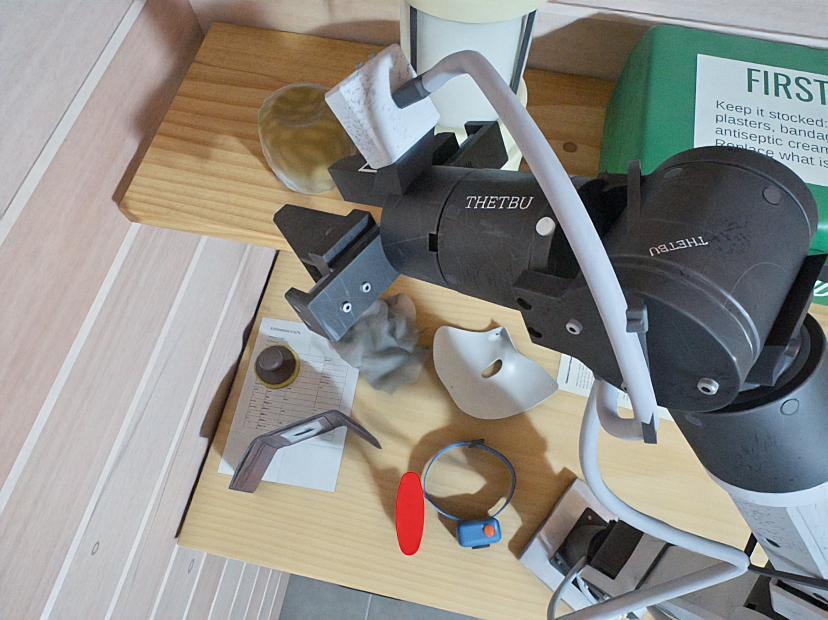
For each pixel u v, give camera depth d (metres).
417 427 0.745
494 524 0.660
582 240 0.132
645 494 0.709
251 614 1.137
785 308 0.155
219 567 0.888
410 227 0.226
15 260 0.369
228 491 0.712
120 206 0.434
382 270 0.249
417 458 0.728
